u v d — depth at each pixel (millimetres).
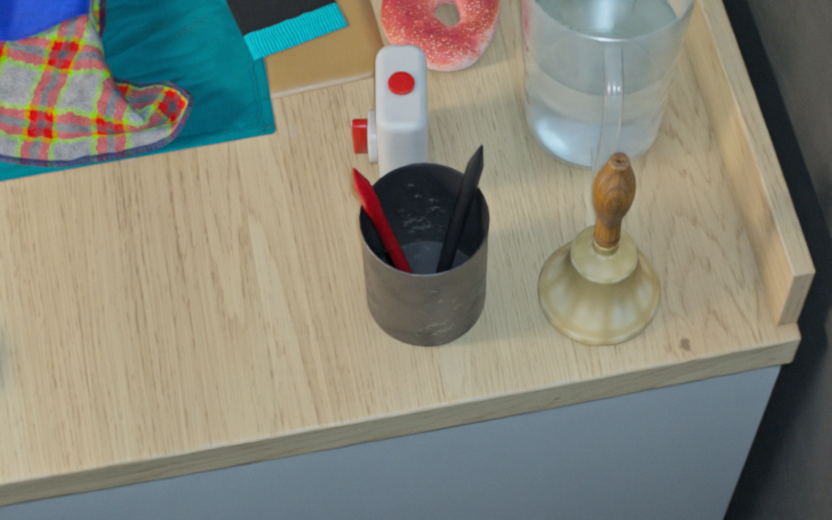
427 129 1157
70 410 1152
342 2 1310
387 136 1150
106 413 1150
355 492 1281
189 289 1194
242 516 1280
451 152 1245
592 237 1141
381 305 1143
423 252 1201
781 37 1167
